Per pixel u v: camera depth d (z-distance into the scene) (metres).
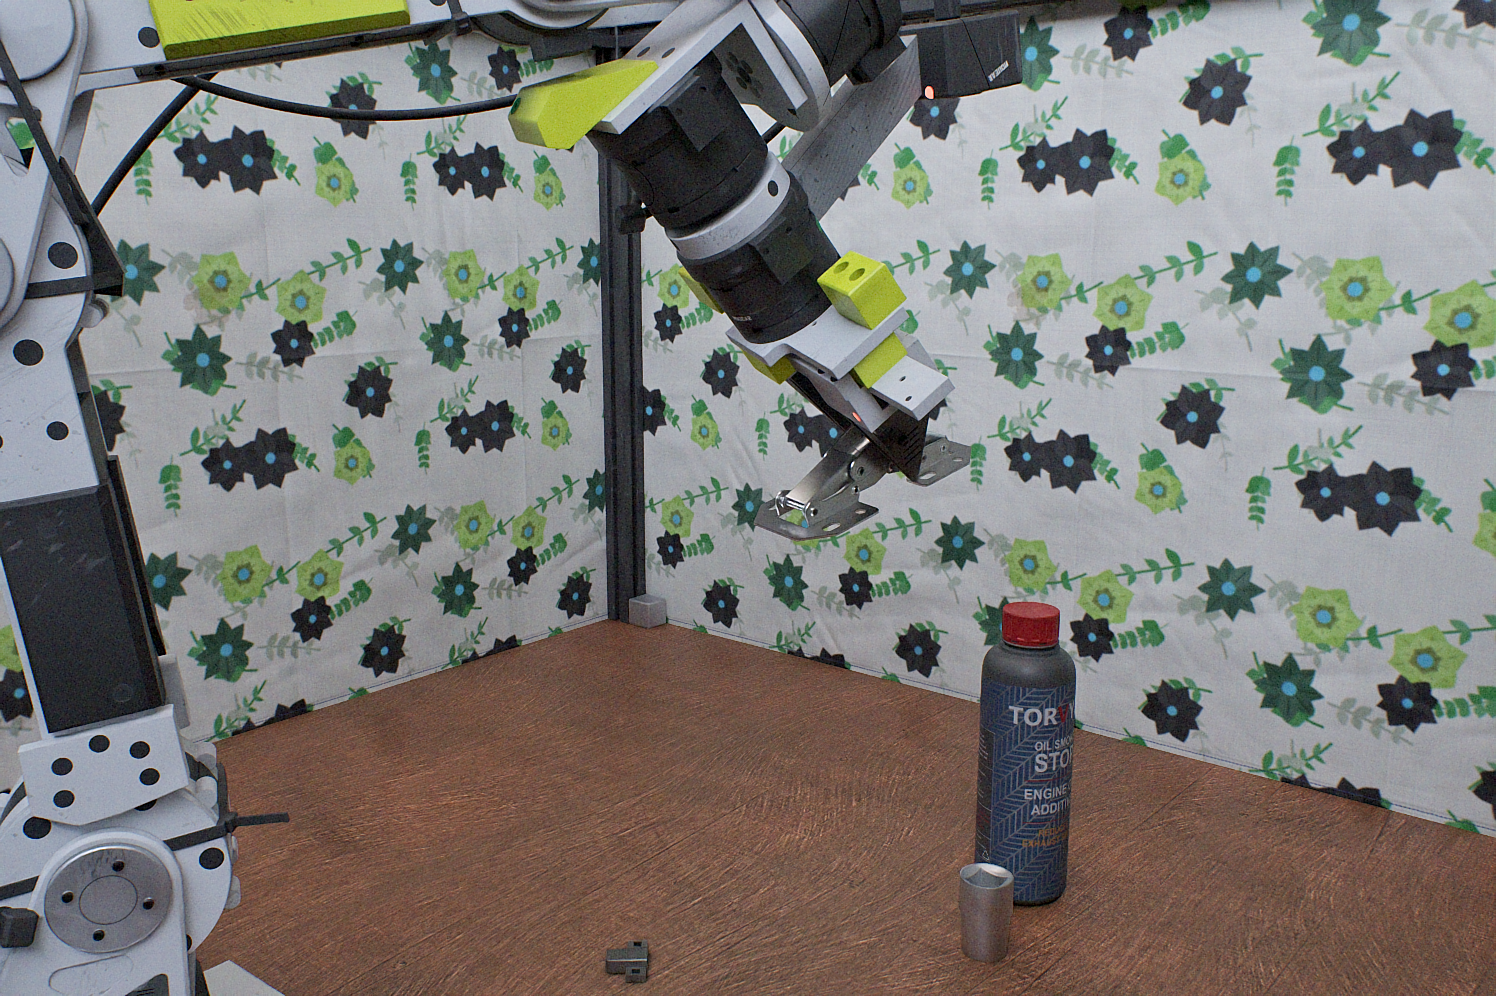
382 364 1.139
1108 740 1.068
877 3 0.547
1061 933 0.778
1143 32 0.971
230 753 1.041
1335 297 0.915
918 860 0.865
